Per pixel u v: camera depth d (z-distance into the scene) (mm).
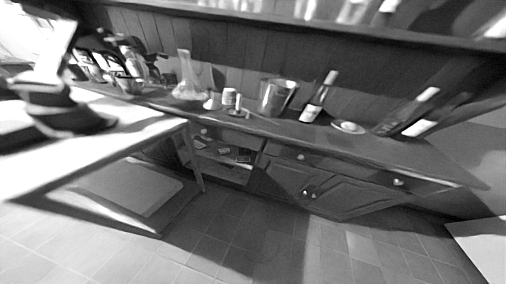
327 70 704
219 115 674
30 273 691
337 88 751
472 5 457
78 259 754
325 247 967
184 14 659
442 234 1168
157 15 741
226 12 524
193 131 770
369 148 605
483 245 969
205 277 764
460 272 952
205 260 823
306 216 1136
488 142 758
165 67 960
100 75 788
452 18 487
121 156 393
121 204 812
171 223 960
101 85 791
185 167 1269
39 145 352
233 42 732
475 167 880
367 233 1088
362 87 714
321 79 741
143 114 554
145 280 724
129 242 844
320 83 756
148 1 569
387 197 712
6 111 449
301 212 1159
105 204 882
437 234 1162
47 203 298
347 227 1107
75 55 1153
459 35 509
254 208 1132
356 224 1138
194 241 893
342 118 865
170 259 805
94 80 843
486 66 544
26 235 806
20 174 283
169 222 876
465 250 1031
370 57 622
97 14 828
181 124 541
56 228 852
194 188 1063
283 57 717
